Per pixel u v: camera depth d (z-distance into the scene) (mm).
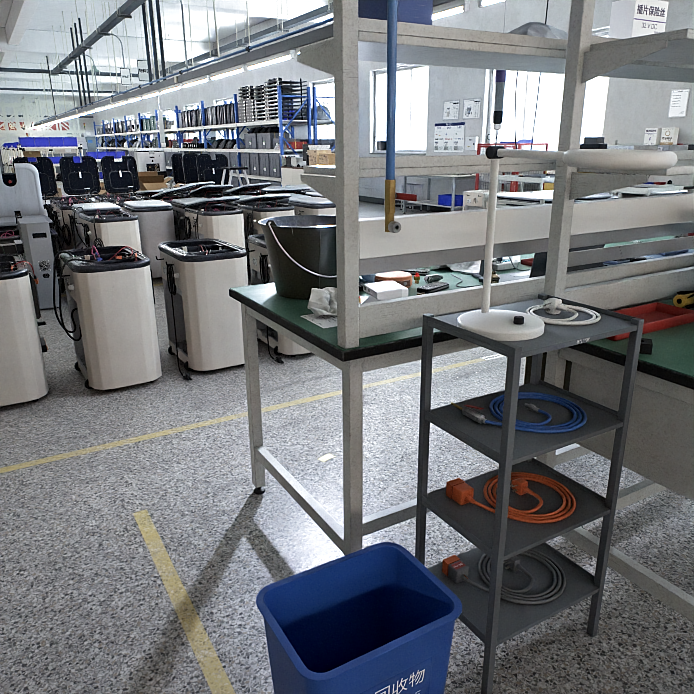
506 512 1324
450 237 1563
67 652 1626
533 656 1602
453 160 1506
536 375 1682
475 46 1449
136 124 19480
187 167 10940
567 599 1575
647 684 1517
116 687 1520
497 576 1370
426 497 1591
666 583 1563
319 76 14697
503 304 1724
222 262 3412
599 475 2466
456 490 1561
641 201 1907
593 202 1800
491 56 1548
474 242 1608
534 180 6878
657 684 1517
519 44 1512
